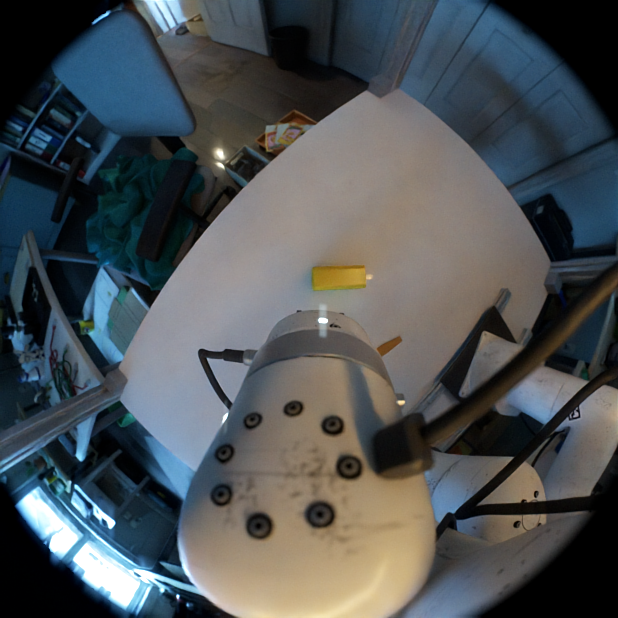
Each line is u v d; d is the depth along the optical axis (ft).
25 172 1.386
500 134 2.119
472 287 1.098
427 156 1.049
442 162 1.051
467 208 1.068
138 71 0.600
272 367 0.254
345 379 0.221
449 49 1.371
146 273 1.833
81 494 1.896
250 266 1.094
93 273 3.411
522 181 2.451
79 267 3.399
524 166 2.191
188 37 2.918
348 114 1.035
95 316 2.714
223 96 3.178
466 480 0.297
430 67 1.933
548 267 1.085
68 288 3.430
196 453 1.167
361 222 1.080
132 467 3.596
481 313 1.107
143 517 3.050
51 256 1.525
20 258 1.063
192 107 3.188
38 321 1.152
